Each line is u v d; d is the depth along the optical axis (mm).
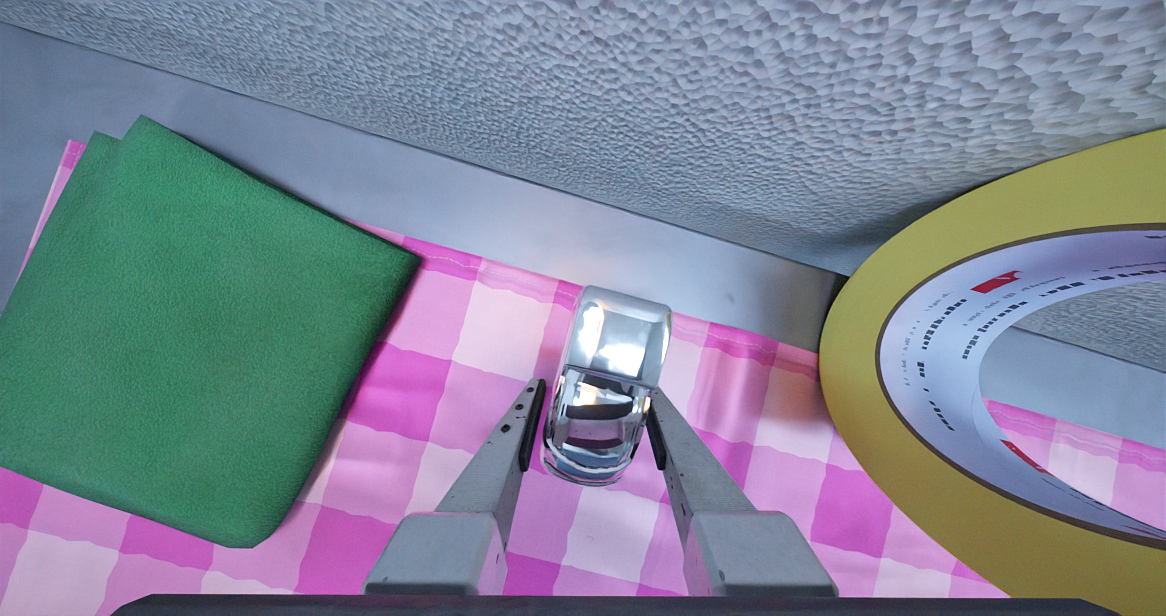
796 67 74
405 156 130
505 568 52
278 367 112
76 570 117
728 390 129
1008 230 84
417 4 87
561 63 94
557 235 133
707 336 134
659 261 135
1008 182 87
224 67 161
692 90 90
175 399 110
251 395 112
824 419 136
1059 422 142
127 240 111
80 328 109
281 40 123
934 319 108
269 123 128
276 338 113
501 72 105
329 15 102
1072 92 63
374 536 123
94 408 108
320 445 116
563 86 104
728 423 127
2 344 107
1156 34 51
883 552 135
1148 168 65
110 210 111
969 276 96
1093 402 144
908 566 135
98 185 111
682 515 54
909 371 110
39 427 105
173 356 111
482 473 58
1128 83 59
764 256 138
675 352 133
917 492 90
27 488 117
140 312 110
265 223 114
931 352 111
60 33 177
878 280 117
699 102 94
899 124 82
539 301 130
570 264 133
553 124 128
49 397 107
